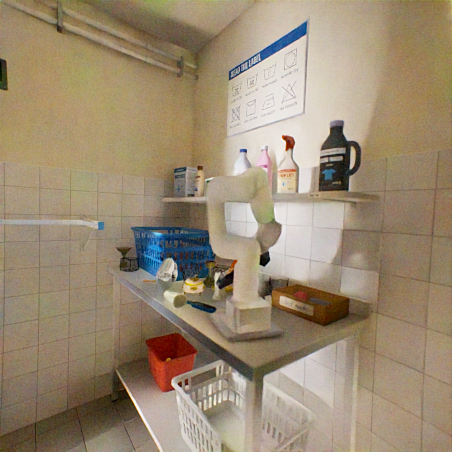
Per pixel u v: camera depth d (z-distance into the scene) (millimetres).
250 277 857
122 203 1837
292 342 800
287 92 1368
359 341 1076
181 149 2086
